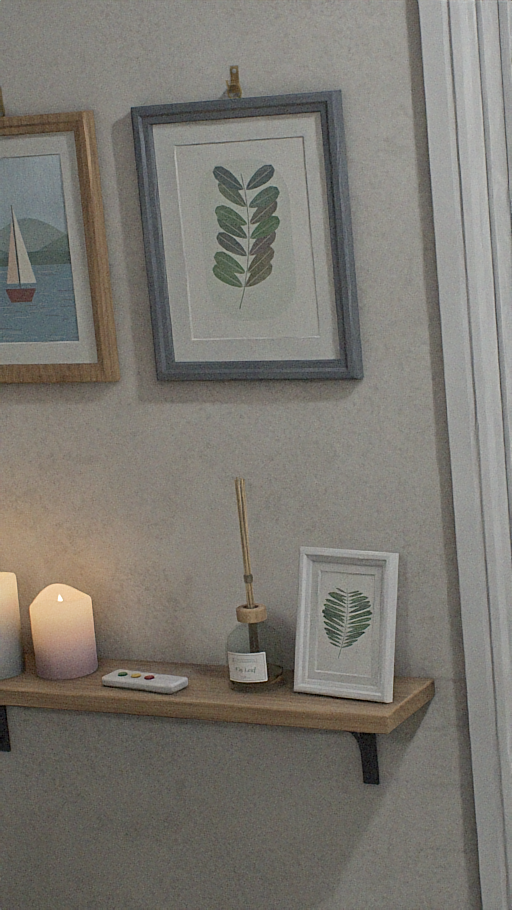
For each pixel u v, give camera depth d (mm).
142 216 2377
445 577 2318
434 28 2173
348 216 2272
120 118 2385
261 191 2316
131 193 2399
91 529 2522
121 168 2398
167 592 2491
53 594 2519
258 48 2288
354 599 2299
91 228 2412
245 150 2314
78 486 2518
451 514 2298
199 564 2462
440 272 2227
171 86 2347
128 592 2516
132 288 2425
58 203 2440
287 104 2266
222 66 2312
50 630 2461
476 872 2378
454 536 2302
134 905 2611
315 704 2290
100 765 2590
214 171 2337
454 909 2401
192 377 2392
